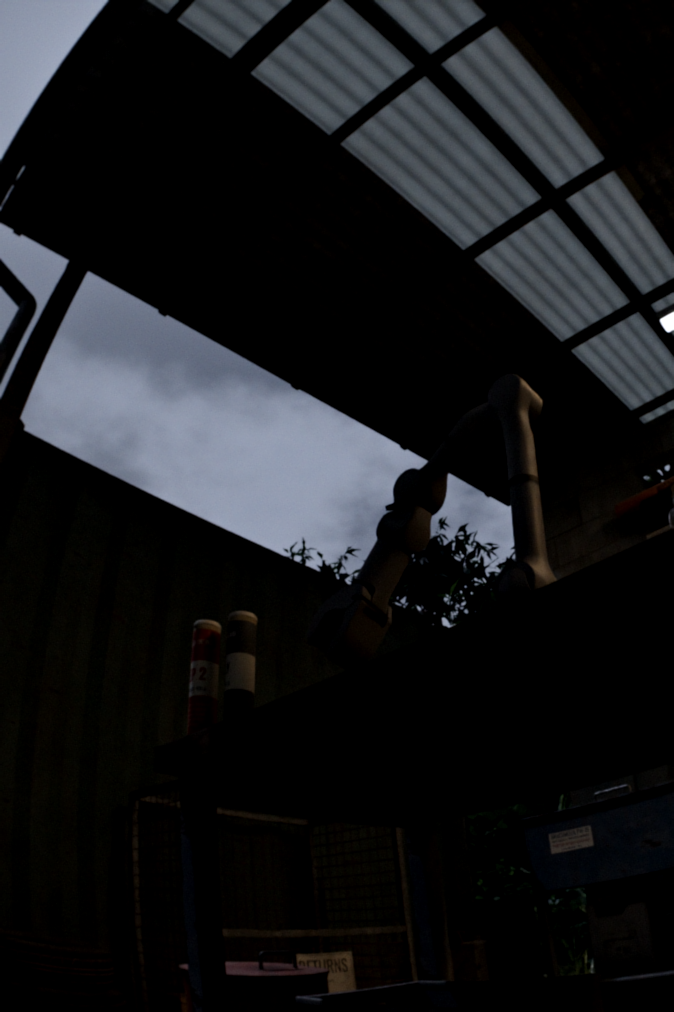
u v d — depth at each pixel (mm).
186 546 2875
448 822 3539
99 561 2466
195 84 1724
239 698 1045
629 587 602
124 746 2220
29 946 1109
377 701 762
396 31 1624
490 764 1120
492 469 3879
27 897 1552
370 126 2059
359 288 2743
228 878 2293
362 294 2773
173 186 2055
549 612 644
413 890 1318
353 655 1024
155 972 1809
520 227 2539
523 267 2806
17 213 1868
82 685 2175
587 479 4023
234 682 1058
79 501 2443
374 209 2382
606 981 2158
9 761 1769
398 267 2673
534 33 1826
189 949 836
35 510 2243
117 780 2111
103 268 2271
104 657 2287
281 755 875
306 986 1083
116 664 2320
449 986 1032
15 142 1535
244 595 3105
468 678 729
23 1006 973
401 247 2585
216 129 1903
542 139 2231
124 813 2084
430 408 3540
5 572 2021
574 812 2537
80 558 2359
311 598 3446
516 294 2945
